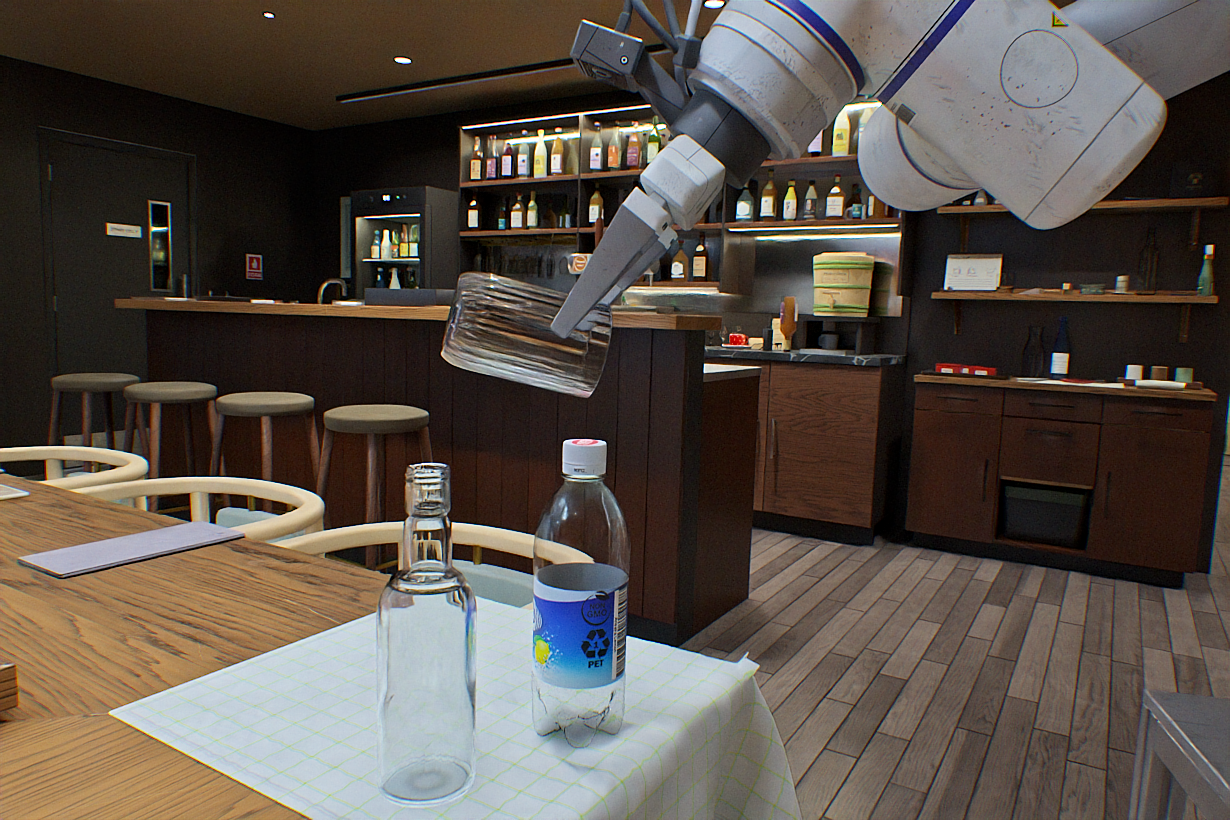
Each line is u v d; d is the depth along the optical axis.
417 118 6.012
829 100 0.499
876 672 2.591
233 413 2.960
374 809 0.523
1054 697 2.448
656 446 2.682
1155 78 0.606
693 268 4.731
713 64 0.493
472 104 5.599
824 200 4.508
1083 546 3.799
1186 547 3.467
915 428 4.002
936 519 3.985
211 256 5.948
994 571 3.706
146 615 0.839
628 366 2.713
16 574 0.949
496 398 3.010
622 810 0.557
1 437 4.909
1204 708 0.893
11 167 4.832
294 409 3.022
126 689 0.677
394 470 3.311
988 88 0.475
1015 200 0.514
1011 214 3.982
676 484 2.656
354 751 0.592
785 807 0.743
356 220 5.647
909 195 0.650
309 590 0.930
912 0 0.470
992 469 3.838
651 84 0.523
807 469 4.145
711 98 0.508
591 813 0.530
